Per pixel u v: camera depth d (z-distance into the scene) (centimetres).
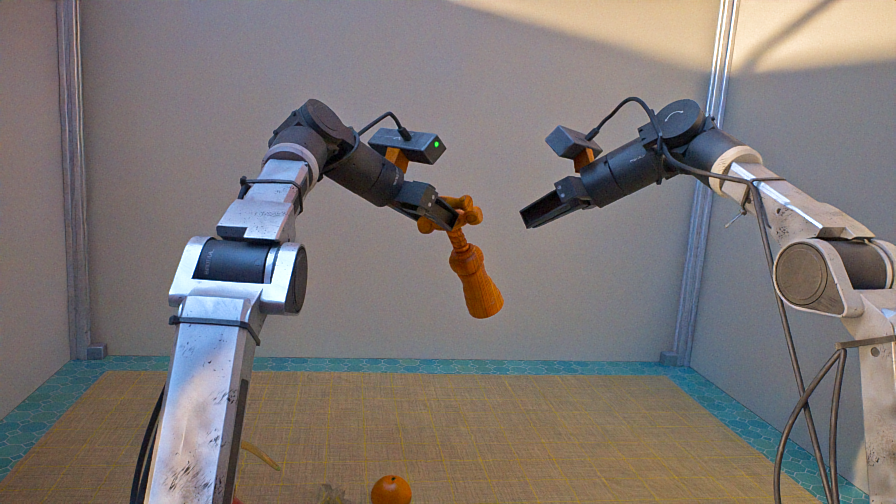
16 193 107.2
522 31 134.9
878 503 54.0
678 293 151.3
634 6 137.3
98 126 126.6
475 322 145.4
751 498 96.7
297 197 64.4
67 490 87.2
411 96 134.1
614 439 112.6
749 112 132.9
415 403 121.6
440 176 138.1
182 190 131.1
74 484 88.6
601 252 146.6
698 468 104.5
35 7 111.4
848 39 107.3
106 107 126.2
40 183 115.6
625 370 146.6
